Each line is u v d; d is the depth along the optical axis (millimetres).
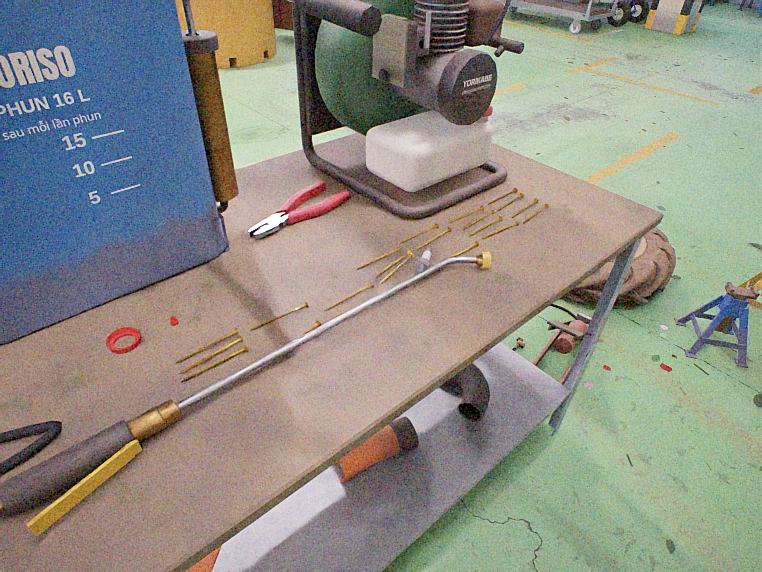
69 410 506
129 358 564
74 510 424
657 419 1309
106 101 519
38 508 424
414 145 780
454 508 1106
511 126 2952
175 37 538
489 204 867
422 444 1053
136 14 497
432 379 552
